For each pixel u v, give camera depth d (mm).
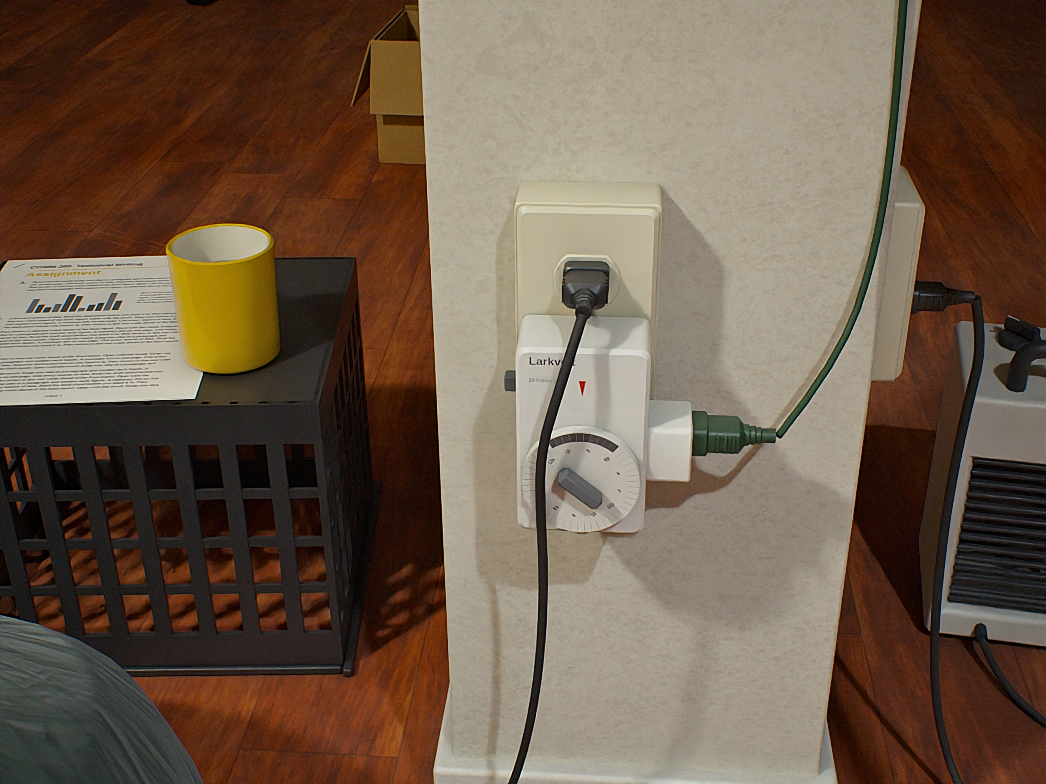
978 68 2734
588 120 668
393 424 1495
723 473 762
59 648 744
